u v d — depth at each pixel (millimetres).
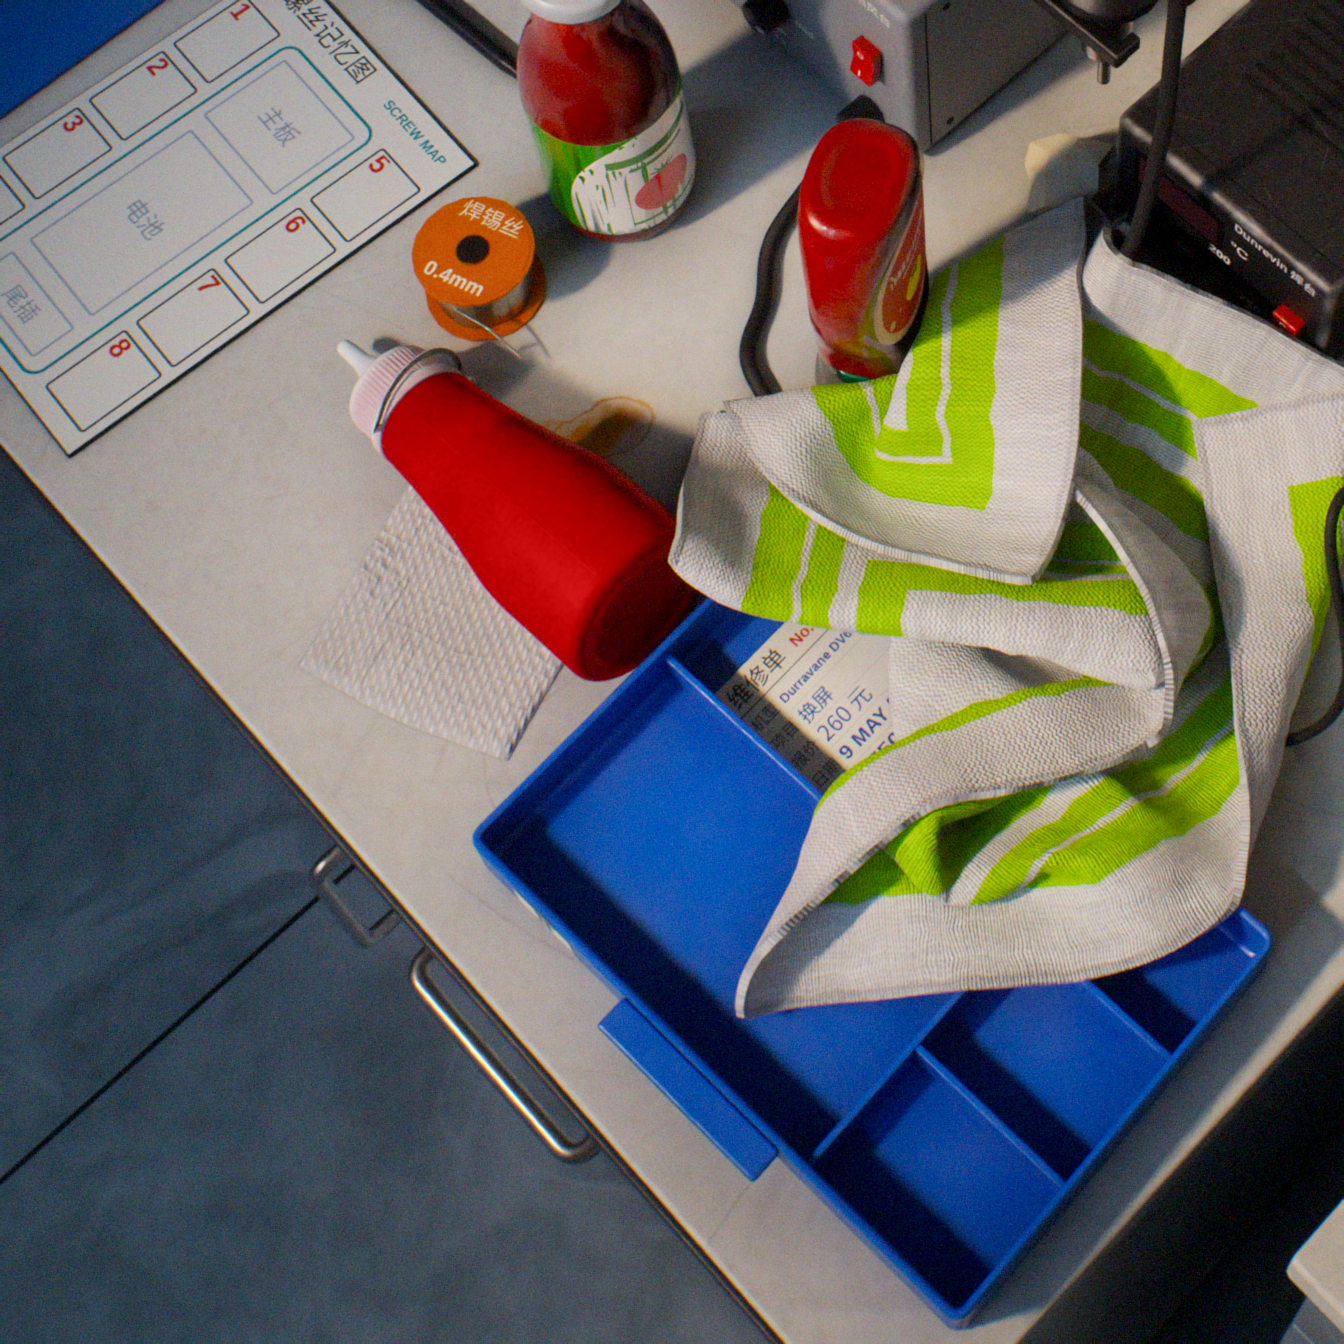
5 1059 1758
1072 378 1082
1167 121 1045
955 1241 966
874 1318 957
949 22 1132
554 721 1072
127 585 1103
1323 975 1018
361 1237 1701
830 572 1055
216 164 1204
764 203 1195
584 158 1113
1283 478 1108
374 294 1172
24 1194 1715
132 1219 1707
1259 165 1106
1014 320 1097
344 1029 1767
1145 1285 1338
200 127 1214
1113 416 1127
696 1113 967
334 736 1069
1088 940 996
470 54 1237
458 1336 1670
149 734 1872
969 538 1072
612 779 1055
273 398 1146
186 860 1826
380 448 1103
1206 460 1116
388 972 1786
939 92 1169
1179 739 1056
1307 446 1107
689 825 1046
